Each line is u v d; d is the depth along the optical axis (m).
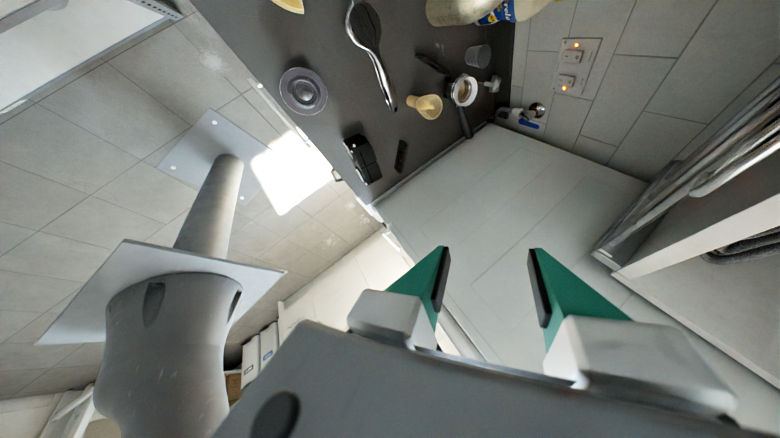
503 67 0.528
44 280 0.799
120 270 0.311
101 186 0.752
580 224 0.381
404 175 0.623
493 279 0.377
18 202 0.639
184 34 0.659
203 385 0.289
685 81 0.281
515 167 0.526
